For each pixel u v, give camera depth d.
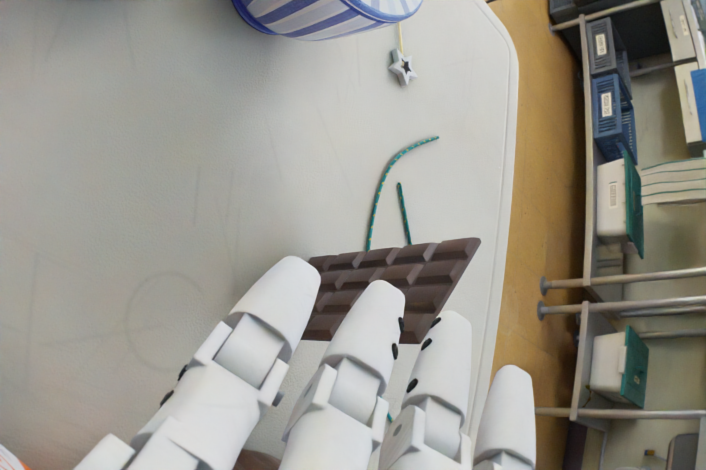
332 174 0.359
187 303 0.271
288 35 0.301
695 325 2.184
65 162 0.230
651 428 2.129
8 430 0.192
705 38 2.344
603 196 2.292
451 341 0.120
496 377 0.125
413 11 0.287
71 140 0.233
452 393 0.107
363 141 0.386
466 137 0.494
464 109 0.499
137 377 0.244
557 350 2.371
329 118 0.364
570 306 2.149
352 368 0.099
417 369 0.114
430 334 0.125
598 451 2.268
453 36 0.507
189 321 0.270
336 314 0.261
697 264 2.296
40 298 0.214
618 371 1.920
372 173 0.389
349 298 0.263
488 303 0.491
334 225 0.355
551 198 2.496
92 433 0.222
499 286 0.506
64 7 0.233
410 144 0.427
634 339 2.035
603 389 1.971
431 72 0.466
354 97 0.385
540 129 2.512
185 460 0.059
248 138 0.312
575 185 2.792
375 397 0.096
